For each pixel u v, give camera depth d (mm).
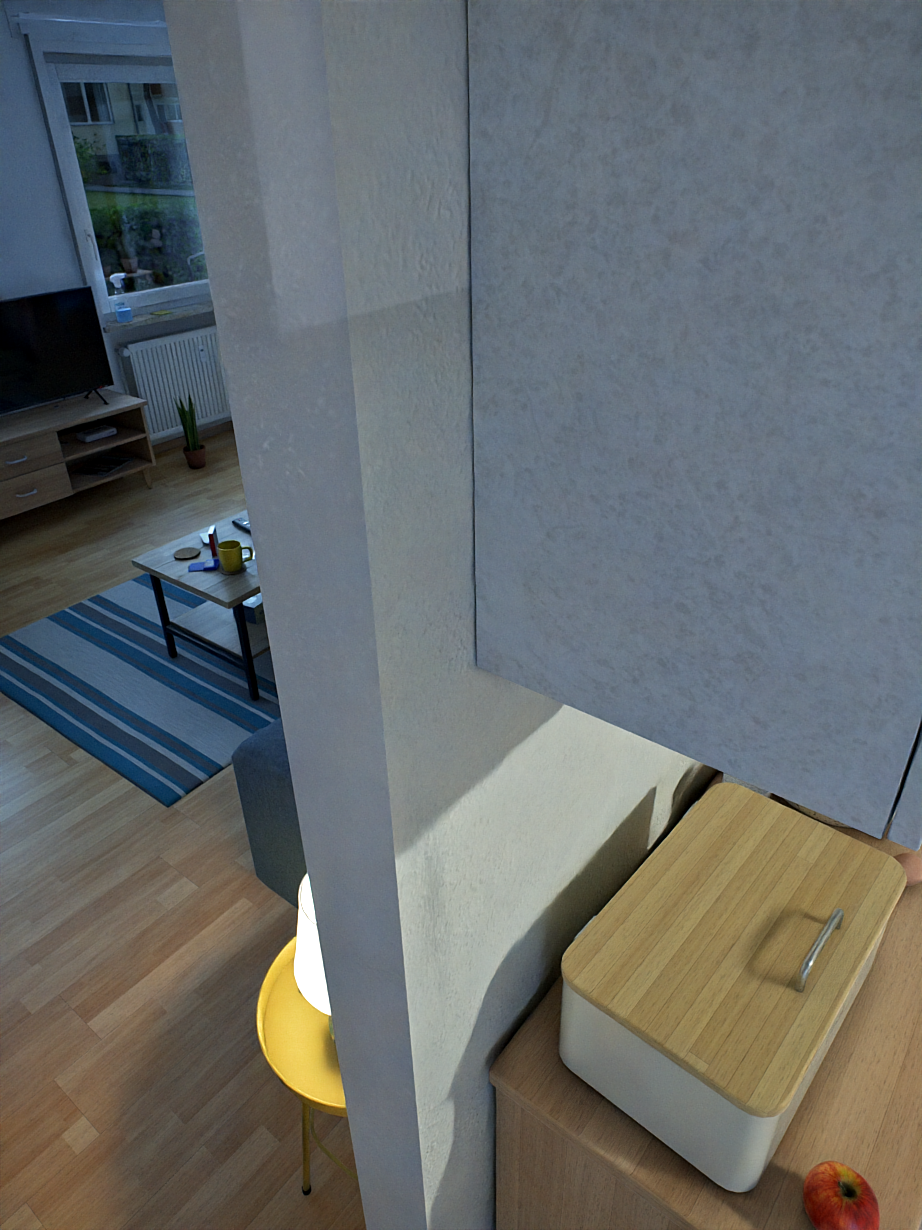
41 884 2360
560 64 433
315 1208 1645
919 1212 819
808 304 407
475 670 681
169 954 2153
